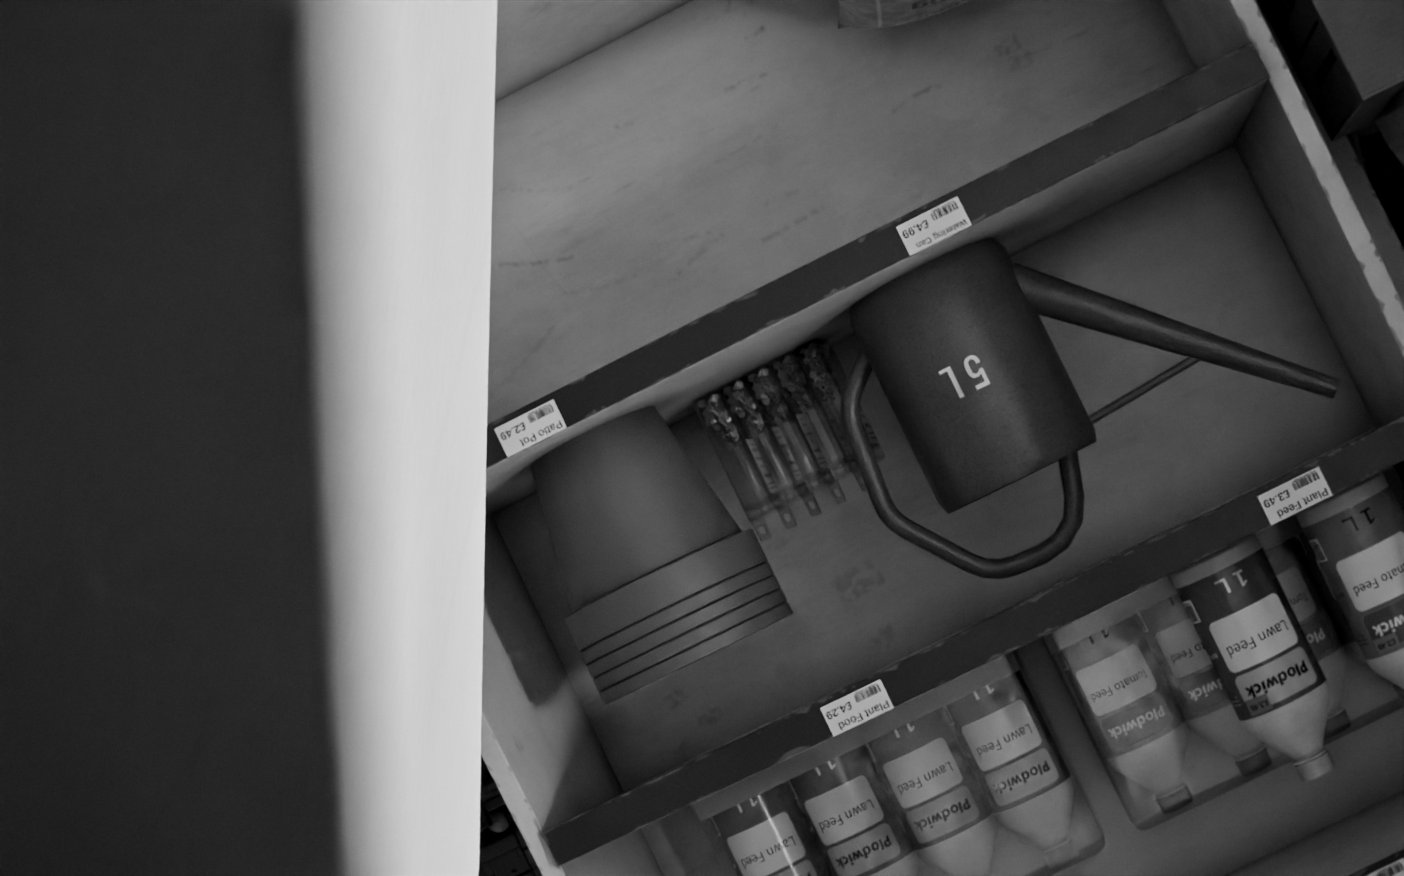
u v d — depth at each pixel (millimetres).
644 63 2520
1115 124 2033
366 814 57
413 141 52
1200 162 2438
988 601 2460
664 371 2083
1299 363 2421
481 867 7570
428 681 68
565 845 2129
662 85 2517
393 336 53
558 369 2527
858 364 2240
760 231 2500
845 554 2482
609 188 2523
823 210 2491
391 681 59
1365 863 2149
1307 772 2126
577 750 2403
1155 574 2061
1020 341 2162
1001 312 2161
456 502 70
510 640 2355
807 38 2497
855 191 2487
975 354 2147
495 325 2537
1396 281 2408
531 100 2536
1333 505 2096
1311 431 2418
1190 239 2438
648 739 2507
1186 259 2438
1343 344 2351
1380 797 2401
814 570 2486
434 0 53
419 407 59
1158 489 2438
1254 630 2105
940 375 2154
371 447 51
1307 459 2418
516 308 2535
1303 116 2029
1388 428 2035
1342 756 2407
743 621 2159
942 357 2152
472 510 75
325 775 50
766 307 2072
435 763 72
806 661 2485
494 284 2538
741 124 2505
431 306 59
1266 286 2427
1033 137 2462
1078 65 2457
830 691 2481
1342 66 2070
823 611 2484
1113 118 2033
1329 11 2058
